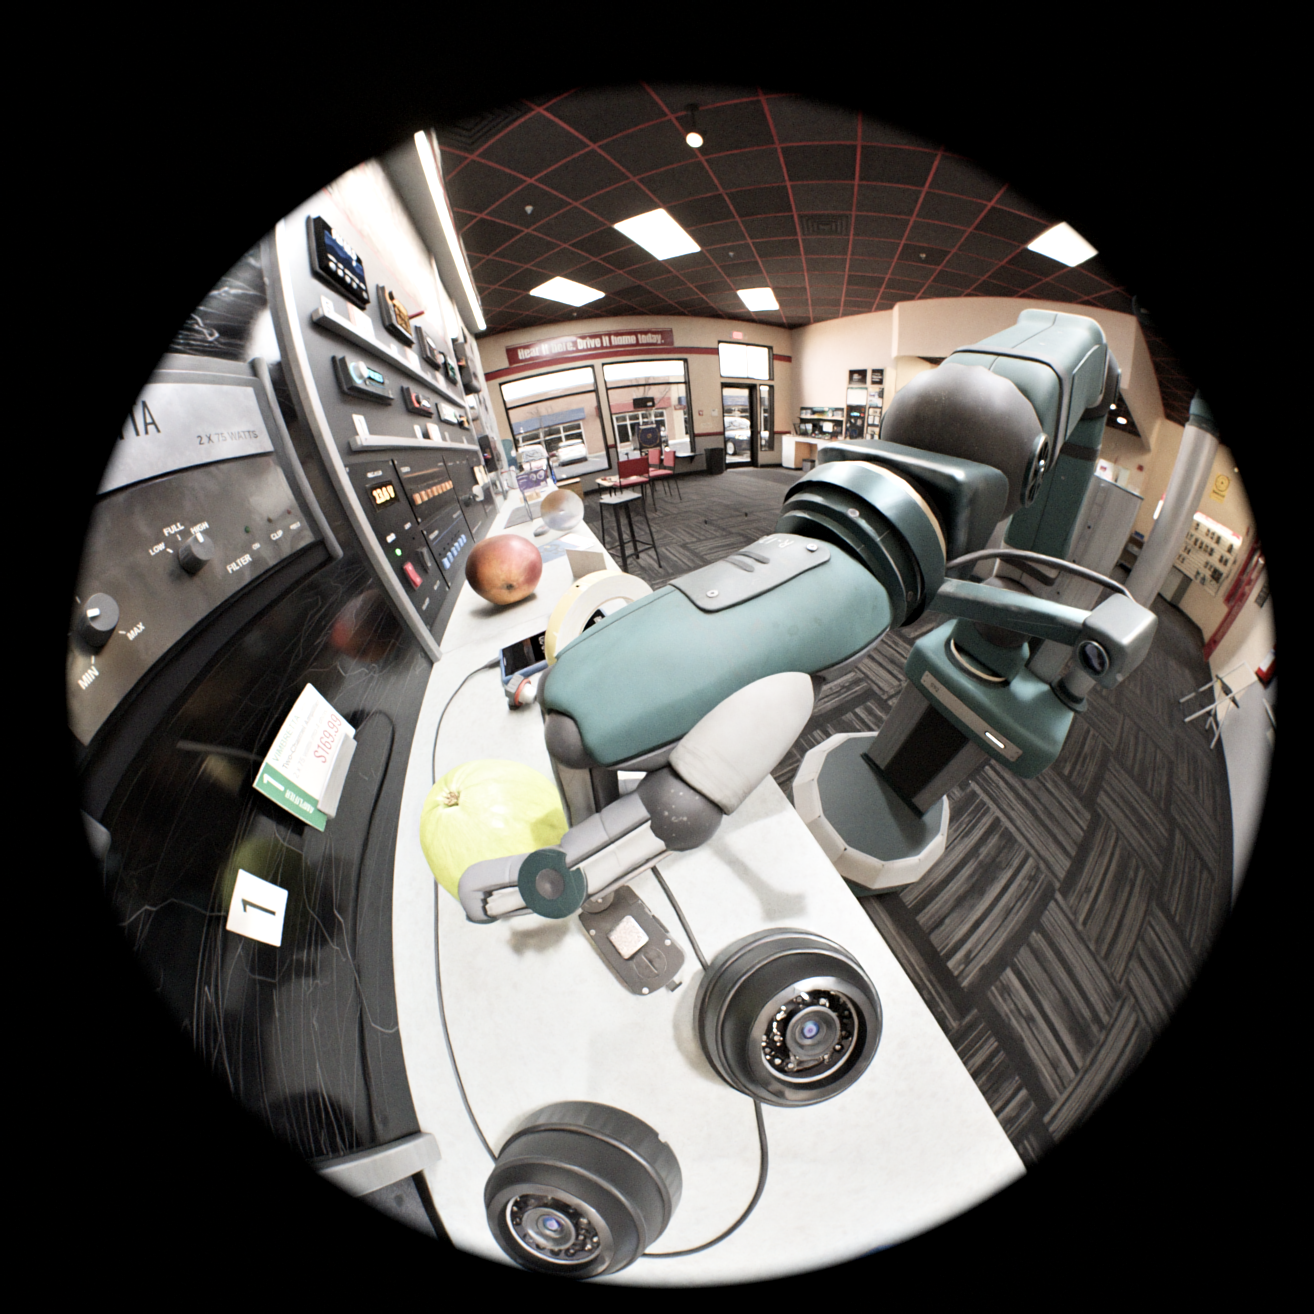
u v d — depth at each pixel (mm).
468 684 355
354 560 244
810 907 161
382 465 306
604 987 138
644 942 140
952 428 68
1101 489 161
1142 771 642
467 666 384
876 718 1297
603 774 72
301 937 78
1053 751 263
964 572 83
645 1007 129
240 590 76
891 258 1336
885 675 1480
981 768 1009
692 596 75
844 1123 60
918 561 73
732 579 75
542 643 378
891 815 751
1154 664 1066
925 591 82
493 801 148
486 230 898
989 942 555
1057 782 841
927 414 72
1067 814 728
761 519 3505
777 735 68
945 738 599
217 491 50
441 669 388
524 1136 53
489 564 413
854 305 2884
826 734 1277
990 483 60
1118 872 448
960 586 74
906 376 3539
